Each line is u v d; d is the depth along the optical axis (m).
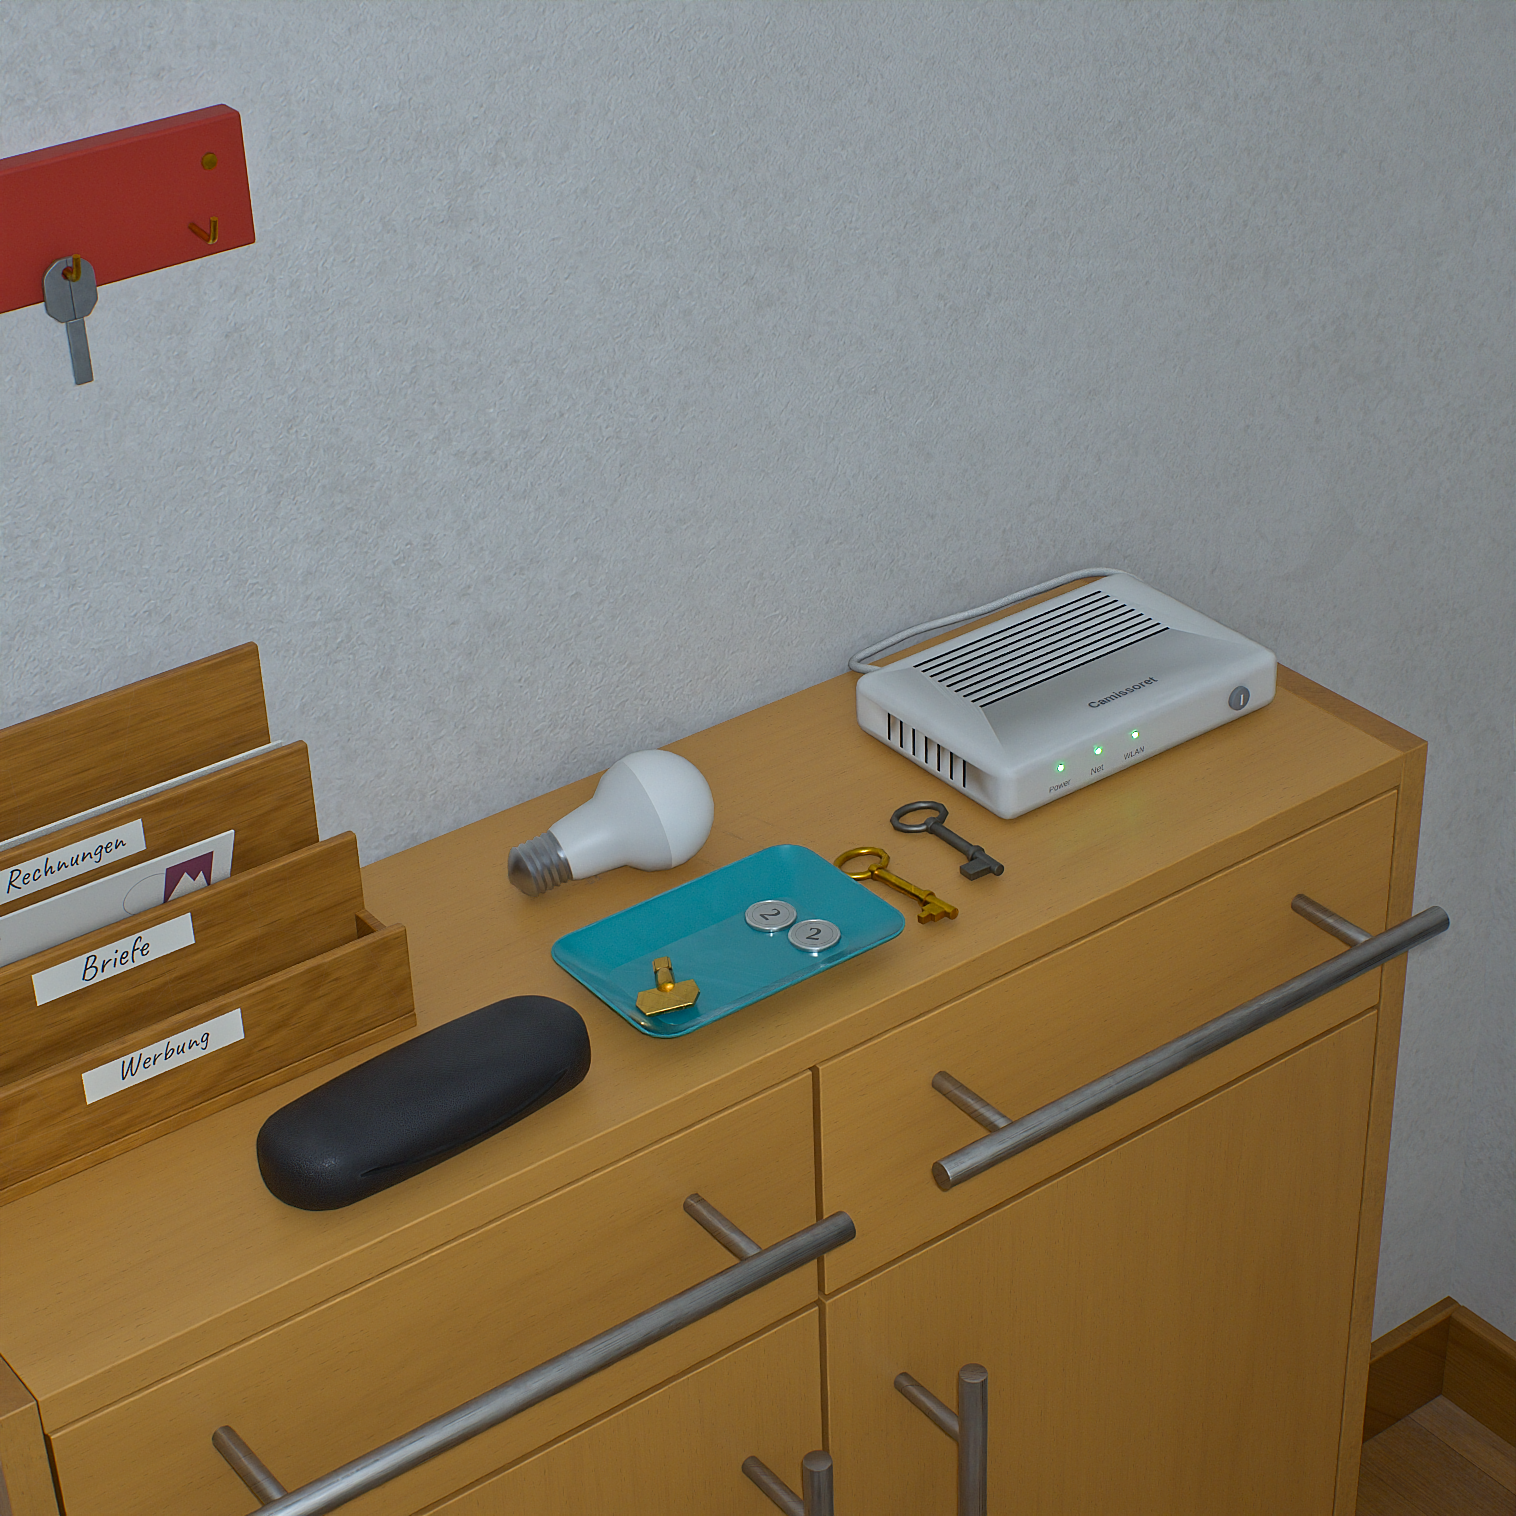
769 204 1.514
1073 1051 1.502
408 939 1.452
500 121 1.399
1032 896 1.468
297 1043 1.353
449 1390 1.329
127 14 1.266
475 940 1.450
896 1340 1.510
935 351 1.624
